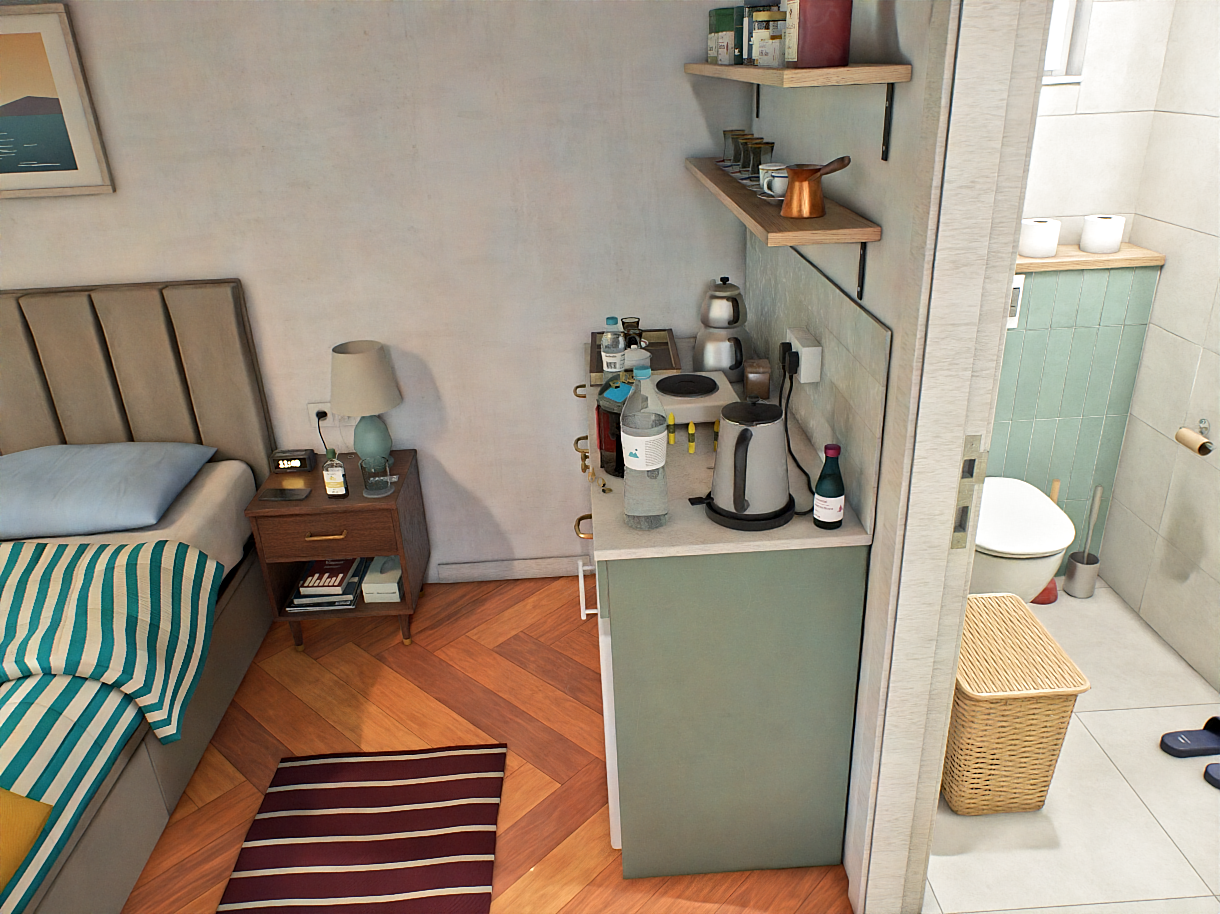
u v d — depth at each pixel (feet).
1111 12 8.486
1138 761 7.672
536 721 8.448
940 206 4.307
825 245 6.368
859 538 5.616
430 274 9.239
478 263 9.214
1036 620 7.397
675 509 6.030
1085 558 9.848
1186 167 8.445
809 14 4.663
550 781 7.743
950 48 4.027
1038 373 9.270
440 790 7.675
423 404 9.822
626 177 8.927
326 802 7.604
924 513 4.993
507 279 9.296
